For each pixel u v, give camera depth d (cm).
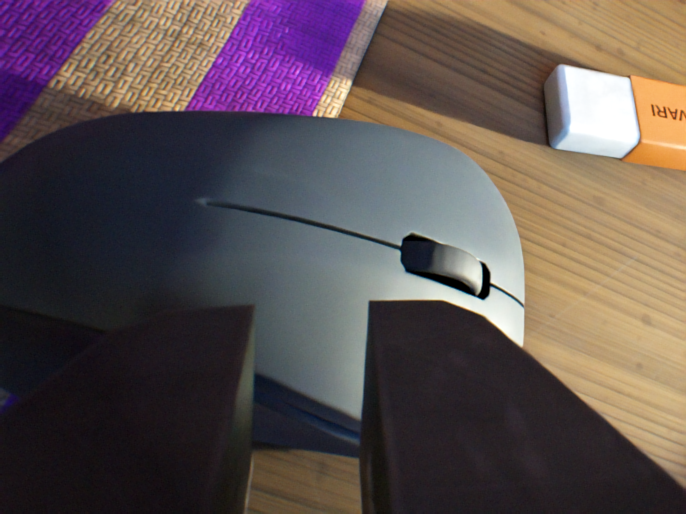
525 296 15.5
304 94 15.5
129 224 9.3
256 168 10.3
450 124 17.0
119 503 5.4
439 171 12.9
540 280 15.9
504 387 7.6
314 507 11.8
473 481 6.1
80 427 6.2
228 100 14.7
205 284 9.3
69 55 13.7
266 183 10.2
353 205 10.9
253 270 9.6
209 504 5.5
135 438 6.1
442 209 12.4
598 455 6.7
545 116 18.4
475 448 6.5
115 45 14.2
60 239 9.1
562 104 17.5
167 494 5.5
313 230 10.3
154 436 6.1
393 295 10.8
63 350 9.7
